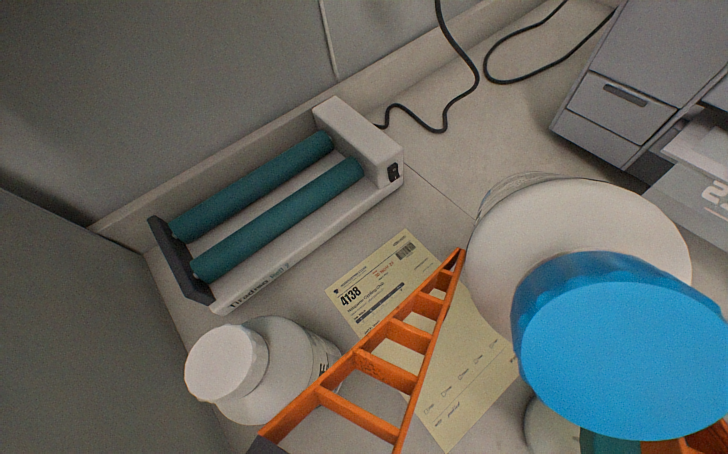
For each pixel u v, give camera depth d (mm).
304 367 194
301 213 348
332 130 389
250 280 340
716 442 86
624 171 416
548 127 468
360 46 460
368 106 505
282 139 432
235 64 359
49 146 297
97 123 310
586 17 612
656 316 55
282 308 355
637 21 292
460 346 319
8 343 178
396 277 363
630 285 55
